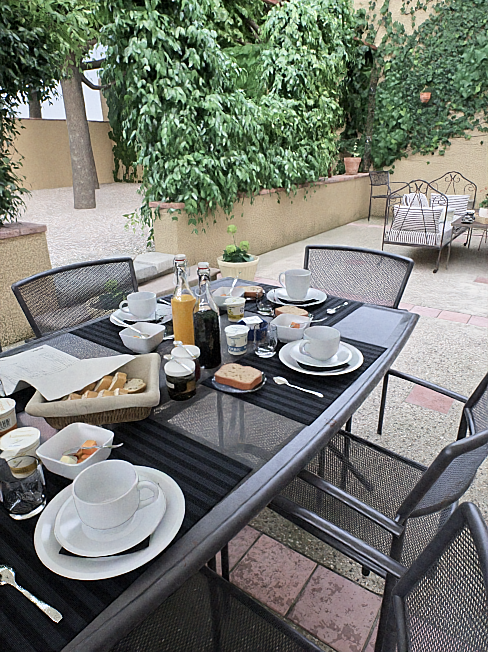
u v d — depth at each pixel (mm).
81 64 10519
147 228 5790
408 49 7166
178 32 3636
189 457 800
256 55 9763
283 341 1259
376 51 7412
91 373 976
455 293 3977
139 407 892
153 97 3606
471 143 7090
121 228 5824
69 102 7133
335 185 6841
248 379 1000
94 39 6923
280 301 1569
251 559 1449
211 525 657
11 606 542
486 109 6830
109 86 11163
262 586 1359
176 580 582
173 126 3783
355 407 965
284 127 5300
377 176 7701
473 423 1080
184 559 603
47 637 507
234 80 4452
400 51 7241
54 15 2952
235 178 4549
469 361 2737
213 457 799
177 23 3714
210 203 4190
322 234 6692
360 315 1456
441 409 2247
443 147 7320
